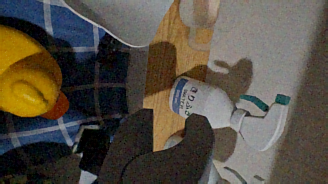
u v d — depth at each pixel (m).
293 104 0.343
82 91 0.258
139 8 0.240
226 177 0.462
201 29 0.420
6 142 0.220
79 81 0.252
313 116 0.323
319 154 0.323
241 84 0.412
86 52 0.247
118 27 0.195
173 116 0.443
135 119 0.183
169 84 0.406
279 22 0.347
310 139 0.330
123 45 0.276
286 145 0.358
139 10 0.239
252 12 0.380
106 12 0.198
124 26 0.203
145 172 0.125
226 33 0.426
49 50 0.221
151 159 0.135
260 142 0.288
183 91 0.384
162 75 0.386
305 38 0.321
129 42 0.192
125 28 0.202
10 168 0.230
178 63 0.405
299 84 0.333
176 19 0.368
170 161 0.134
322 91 0.311
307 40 0.319
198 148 0.146
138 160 0.134
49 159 0.256
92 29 0.244
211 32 0.444
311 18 0.313
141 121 0.179
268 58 0.367
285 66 0.347
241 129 0.310
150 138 0.200
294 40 0.333
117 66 0.280
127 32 0.201
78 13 0.155
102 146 0.230
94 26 0.244
